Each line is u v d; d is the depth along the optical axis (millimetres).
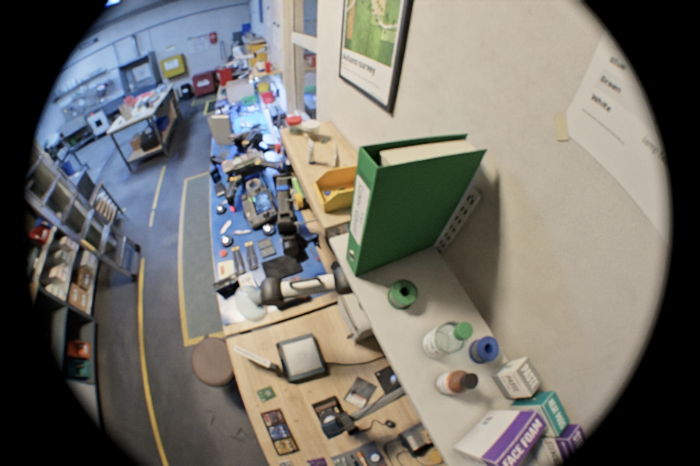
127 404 963
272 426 693
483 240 442
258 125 2086
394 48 473
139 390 1085
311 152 796
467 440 263
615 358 162
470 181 400
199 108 4257
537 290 327
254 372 844
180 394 1179
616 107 133
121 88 3552
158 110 3274
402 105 556
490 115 335
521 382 283
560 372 267
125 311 1491
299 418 735
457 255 534
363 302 471
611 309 183
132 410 947
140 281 1721
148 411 997
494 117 329
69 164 2385
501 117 315
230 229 1326
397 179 306
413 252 546
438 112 451
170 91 3349
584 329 228
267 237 1298
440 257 552
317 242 996
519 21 198
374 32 511
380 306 467
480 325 439
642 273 137
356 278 505
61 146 2069
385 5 421
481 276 468
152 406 1037
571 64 166
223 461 908
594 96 156
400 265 533
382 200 329
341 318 1053
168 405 1089
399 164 284
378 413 769
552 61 189
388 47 491
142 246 1976
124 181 2636
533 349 338
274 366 833
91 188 1645
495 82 296
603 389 169
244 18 3989
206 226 2232
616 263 177
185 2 2936
